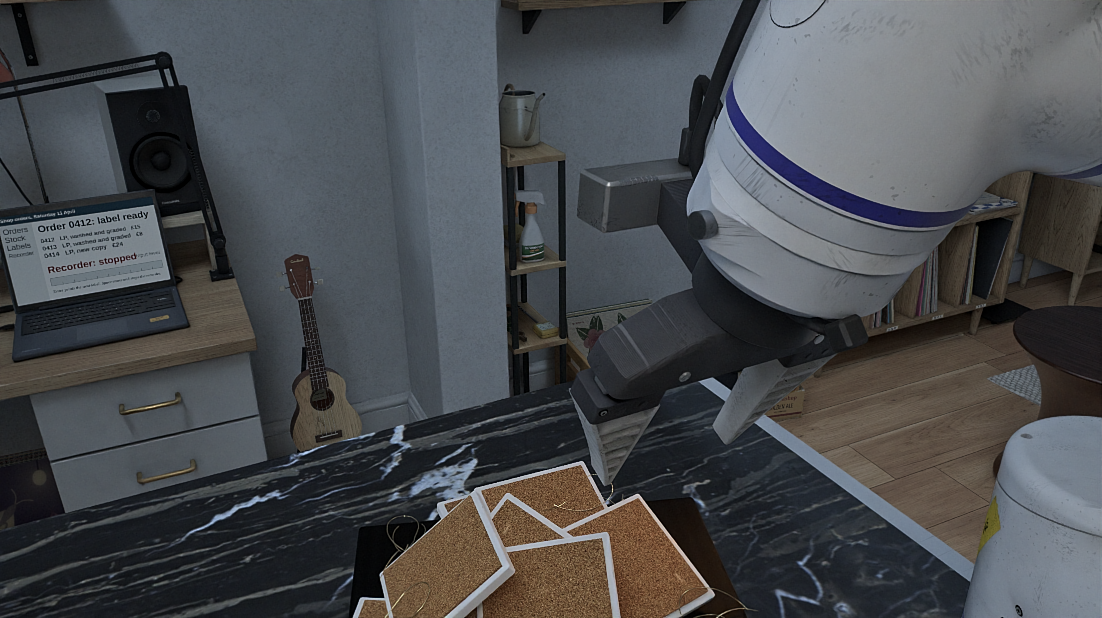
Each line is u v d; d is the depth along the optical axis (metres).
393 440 1.172
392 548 0.716
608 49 2.531
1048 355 2.155
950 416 2.758
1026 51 0.245
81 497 1.666
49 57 1.951
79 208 1.787
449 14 1.952
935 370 3.037
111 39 1.989
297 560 0.954
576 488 0.698
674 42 2.615
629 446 0.418
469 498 0.662
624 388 0.359
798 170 0.289
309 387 2.299
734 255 0.321
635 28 2.542
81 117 2.023
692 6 2.595
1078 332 2.270
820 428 2.704
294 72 2.185
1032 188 3.544
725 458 1.123
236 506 1.044
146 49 2.026
